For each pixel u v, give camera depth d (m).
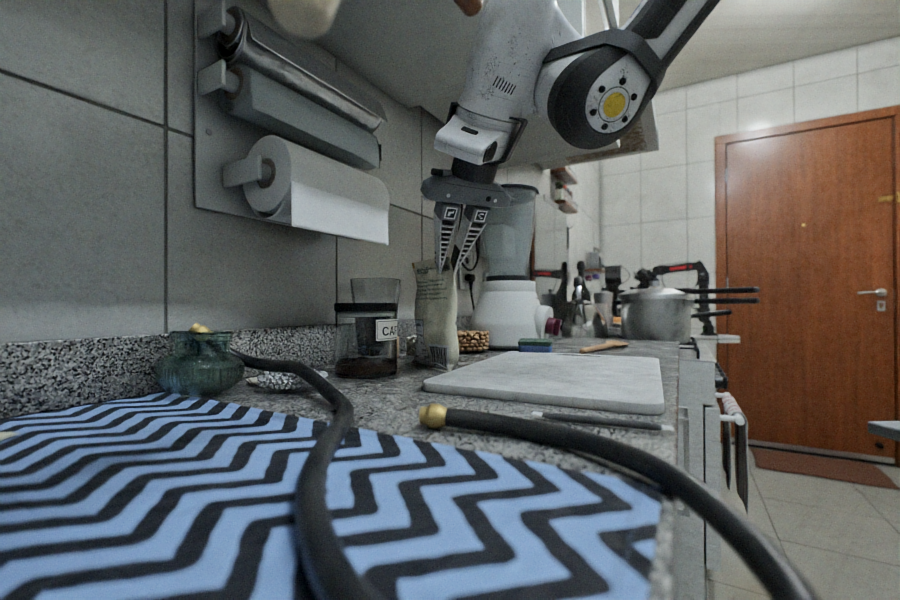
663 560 0.168
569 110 0.439
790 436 2.758
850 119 2.604
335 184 0.614
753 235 2.861
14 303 0.405
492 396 0.459
